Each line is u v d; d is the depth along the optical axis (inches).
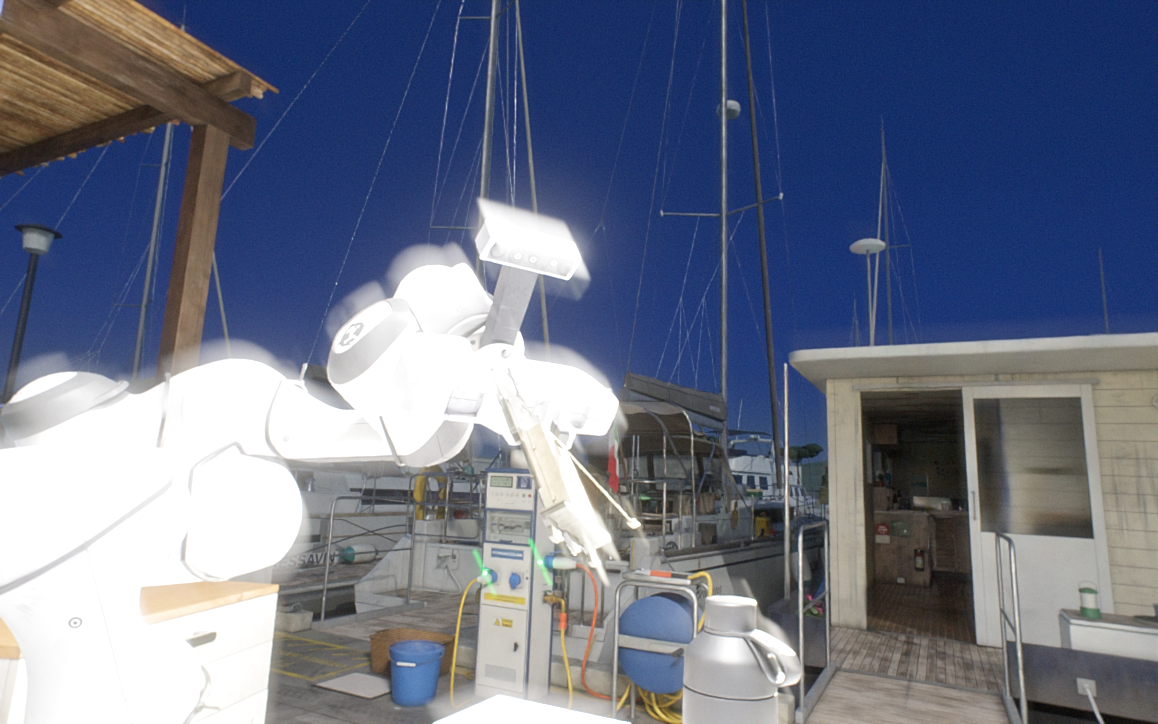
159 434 30.83
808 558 372.54
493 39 653.30
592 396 24.25
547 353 720.02
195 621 63.87
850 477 233.25
